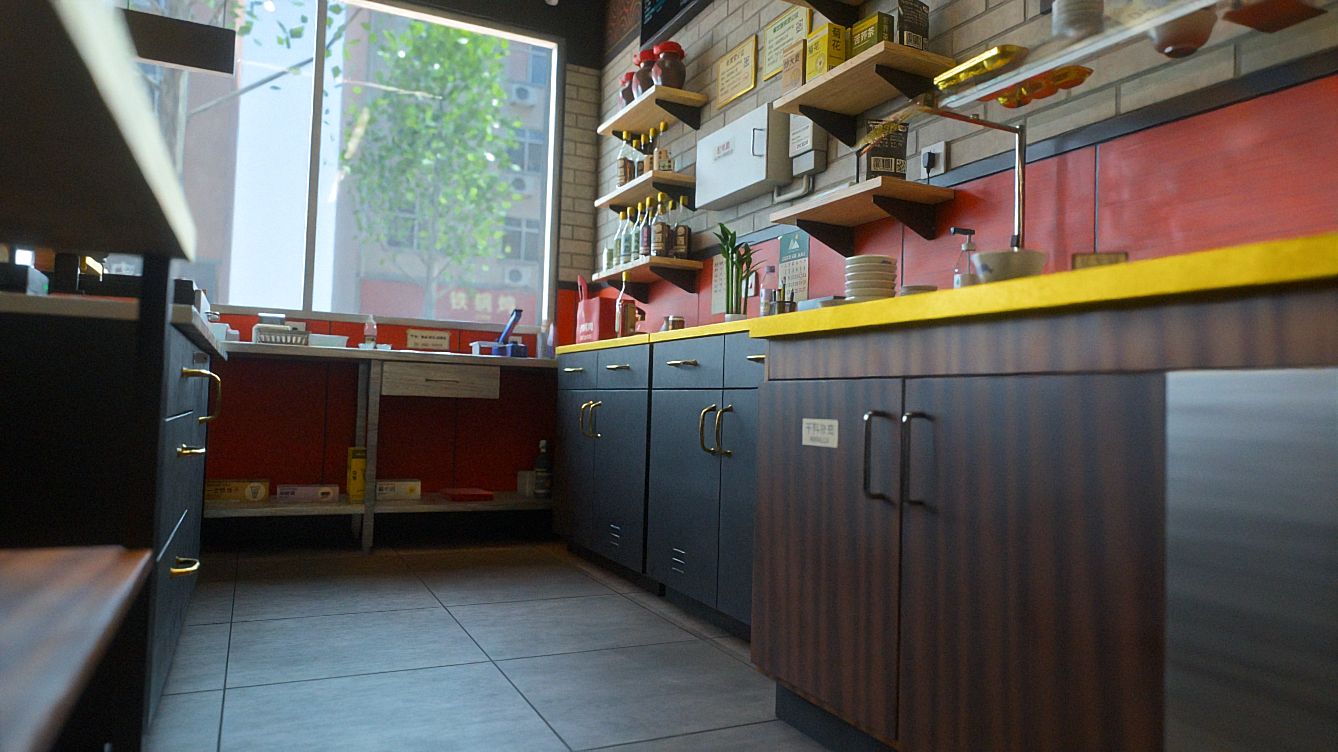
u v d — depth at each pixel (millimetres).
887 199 2186
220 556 3369
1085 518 1085
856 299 1805
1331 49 1425
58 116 475
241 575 3034
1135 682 1014
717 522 2425
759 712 1834
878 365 1490
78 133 506
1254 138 1527
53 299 1334
